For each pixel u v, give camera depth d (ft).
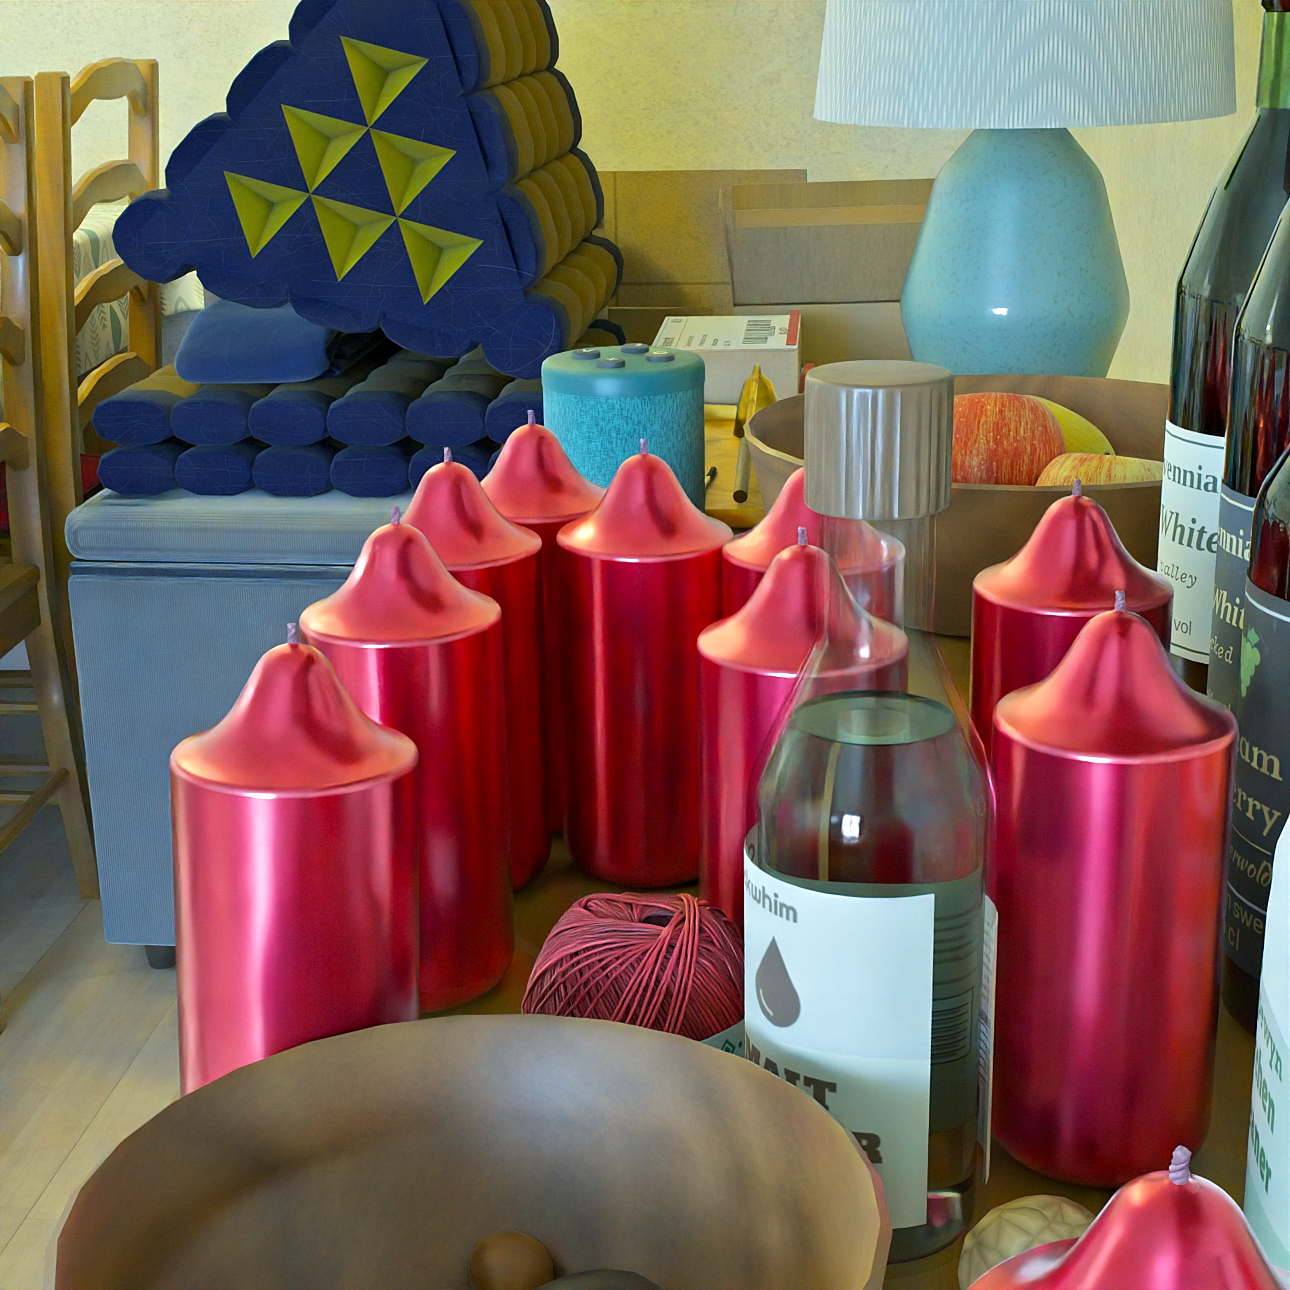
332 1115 1.638
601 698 2.307
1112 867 1.676
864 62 3.960
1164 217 5.791
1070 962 1.711
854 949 1.578
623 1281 1.542
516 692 2.286
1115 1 3.774
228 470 7.552
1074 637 2.027
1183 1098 1.755
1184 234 5.413
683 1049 1.623
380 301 7.307
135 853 7.851
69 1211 1.419
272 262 7.305
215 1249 1.557
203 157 7.223
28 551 8.296
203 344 7.714
